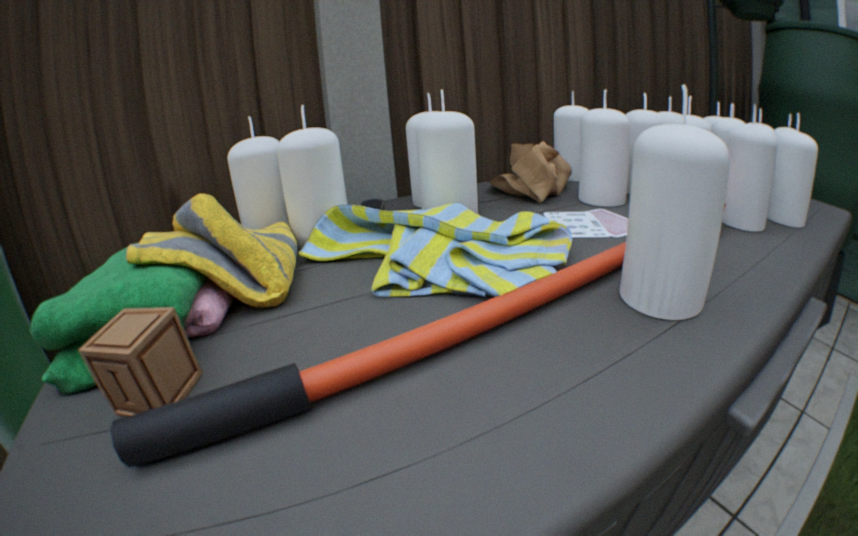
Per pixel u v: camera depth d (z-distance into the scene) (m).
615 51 0.822
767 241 0.343
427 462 0.157
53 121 0.374
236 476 0.147
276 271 0.291
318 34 0.530
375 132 0.607
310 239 0.388
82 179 0.434
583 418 0.171
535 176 0.493
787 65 0.786
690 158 0.190
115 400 0.169
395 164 0.679
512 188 0.549
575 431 0.164
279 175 0.422
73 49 0.355
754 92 1.247
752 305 0.235
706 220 0.202
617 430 0.160
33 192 0.390
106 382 0.163
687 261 0.215
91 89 0.399
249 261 0.282
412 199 0.579
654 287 0.233
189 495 0.134
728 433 0.289
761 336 0.201
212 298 0.265
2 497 0.095
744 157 0.349
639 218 0.232
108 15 0.364
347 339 0.251
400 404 0.193
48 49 0.326
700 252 0.211
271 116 0.552
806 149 0.331
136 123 0.457
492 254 0.327
